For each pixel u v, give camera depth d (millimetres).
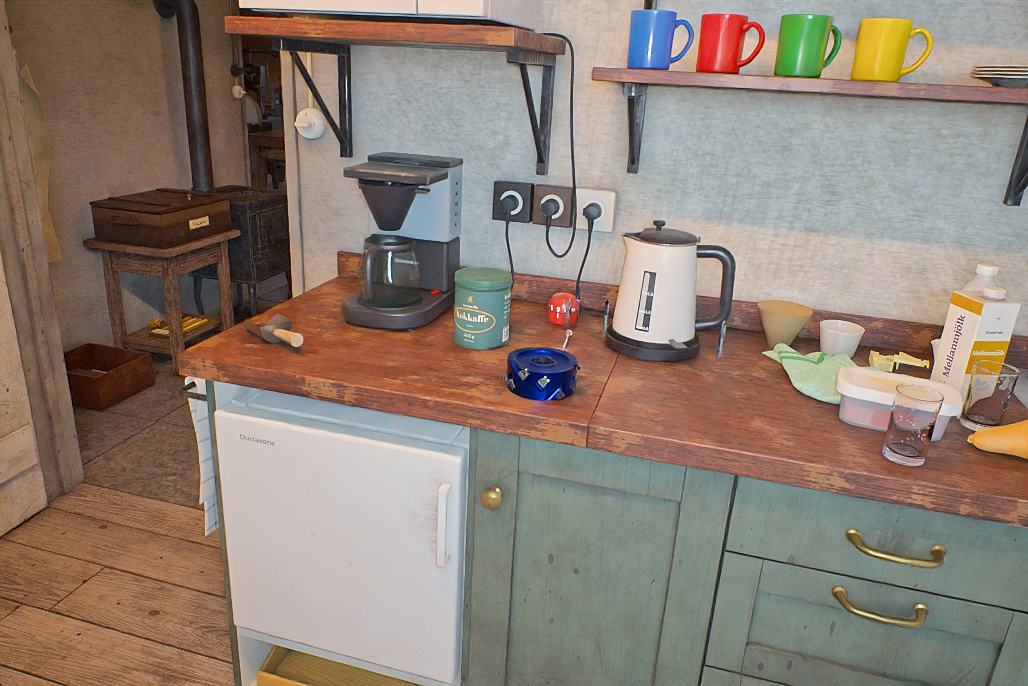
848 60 1357
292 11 1271
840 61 1361
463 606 1321
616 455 1121
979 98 1115
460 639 1365
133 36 3334
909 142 1371
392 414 1340
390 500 1267
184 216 3217
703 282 1559
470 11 1157
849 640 1118
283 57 1651
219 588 2046
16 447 2185
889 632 1096
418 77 1592
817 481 1022
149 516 2344
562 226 1576
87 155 3185
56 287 3128
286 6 1238
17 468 2198
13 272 2149
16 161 2109
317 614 1401
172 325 3281
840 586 1085
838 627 1116
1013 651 1043
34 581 2034
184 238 3237
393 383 1199
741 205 1489
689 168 1495
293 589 1398
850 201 1431
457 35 1165
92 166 3218
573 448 1138
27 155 2139
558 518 1195
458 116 1594
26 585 2018
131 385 3139
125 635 1863
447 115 1600
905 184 1395
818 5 1343
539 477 1181
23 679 1718
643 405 1168
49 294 2277
